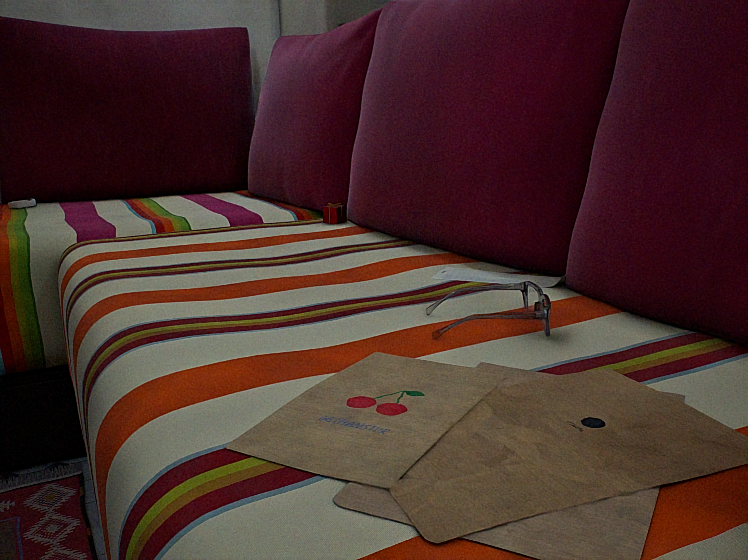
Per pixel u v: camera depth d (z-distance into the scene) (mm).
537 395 584
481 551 377
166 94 2108
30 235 1485
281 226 1532
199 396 604
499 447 491
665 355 680
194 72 2152
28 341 1465
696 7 755
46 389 1537
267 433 527
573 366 654
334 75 1674
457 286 978
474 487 436
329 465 476
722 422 528
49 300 1465
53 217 1787
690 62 744
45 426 1553
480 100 1100
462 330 764
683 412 541
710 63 722
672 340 722
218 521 423
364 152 1434
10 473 1544
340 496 437
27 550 1259
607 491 429
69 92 1983
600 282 855
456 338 737
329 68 1692
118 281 1033
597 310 834
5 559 1235
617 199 816
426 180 1208
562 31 1009
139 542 449
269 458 491
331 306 897
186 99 2139
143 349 731
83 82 1997
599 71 969
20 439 1534
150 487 485
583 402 567
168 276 1077
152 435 550
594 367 651
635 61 832
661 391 587
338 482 457
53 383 1541
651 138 777
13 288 1429
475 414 549
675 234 738
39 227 1623
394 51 1369
